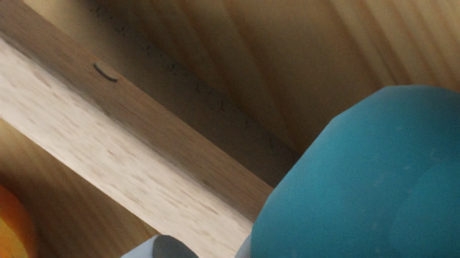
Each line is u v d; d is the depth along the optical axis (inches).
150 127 7.17
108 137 6.85
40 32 7.24
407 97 2.18
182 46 11.07
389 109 2.15
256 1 10.87
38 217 11.87
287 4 10.88
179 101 9.63
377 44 11.04
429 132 2.07
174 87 9.97
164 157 6.94
